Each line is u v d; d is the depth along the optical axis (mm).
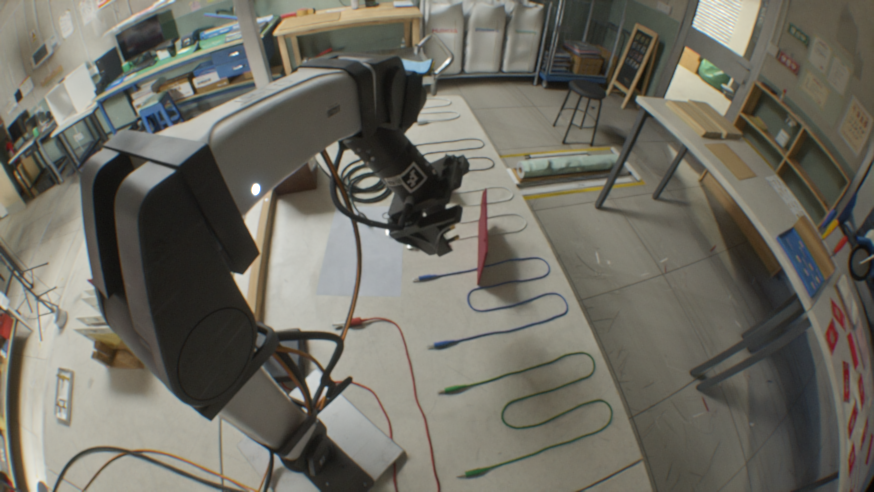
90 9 1304
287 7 2209
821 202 938
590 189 1915
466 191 767
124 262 91
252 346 159
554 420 440
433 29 2339
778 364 1043
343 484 358
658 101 1231
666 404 1053
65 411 325
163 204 89
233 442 398
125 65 1756
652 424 1007
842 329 414
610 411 440
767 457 720
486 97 2676
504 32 2555
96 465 283
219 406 147
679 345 1225
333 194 322
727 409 971
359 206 736
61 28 1190
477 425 441
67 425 308
